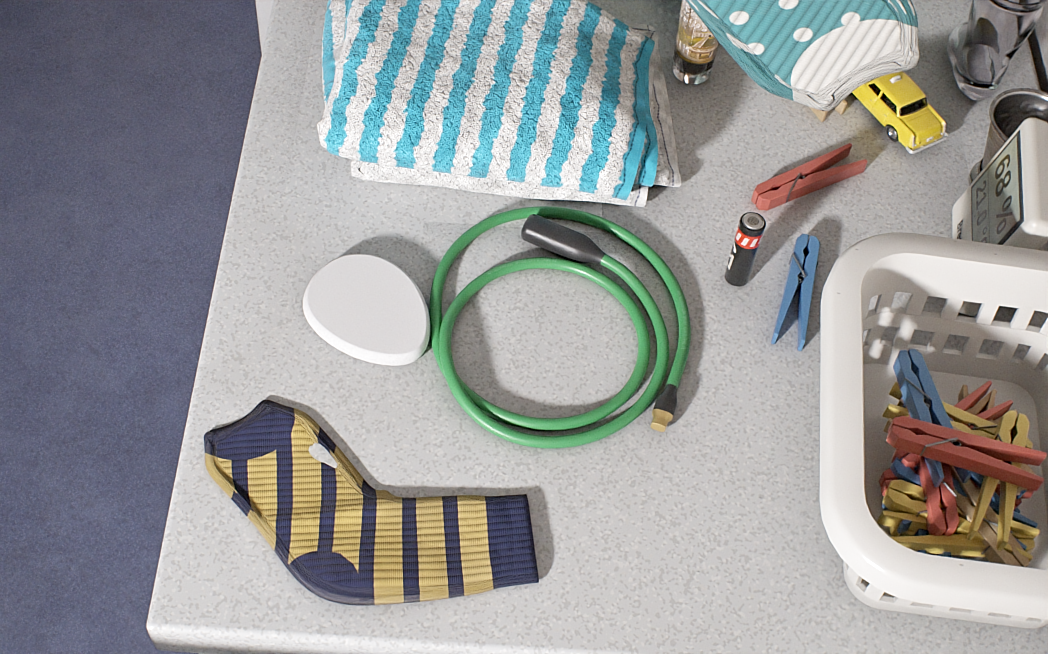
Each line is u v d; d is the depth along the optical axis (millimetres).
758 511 713
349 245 797
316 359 752
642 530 704
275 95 861
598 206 824
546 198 818
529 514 700
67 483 1682
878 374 760
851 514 618
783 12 420
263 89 863
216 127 2024
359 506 696
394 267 777
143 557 1633
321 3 910
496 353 760
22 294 1838
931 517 681
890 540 612
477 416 728
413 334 752
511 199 823
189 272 1872
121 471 1696
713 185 838
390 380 747
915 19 421
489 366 755
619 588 685
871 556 607
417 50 803
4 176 1951
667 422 732
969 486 694
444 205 818
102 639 1572
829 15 421
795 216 827
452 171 789
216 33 2134
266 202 812
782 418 746
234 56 2108
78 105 2035
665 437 736
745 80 890
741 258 773
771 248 813
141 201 1938
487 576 679
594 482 718
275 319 765
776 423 744
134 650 1567
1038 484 671
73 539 1641
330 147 785
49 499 1669
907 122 853
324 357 753
